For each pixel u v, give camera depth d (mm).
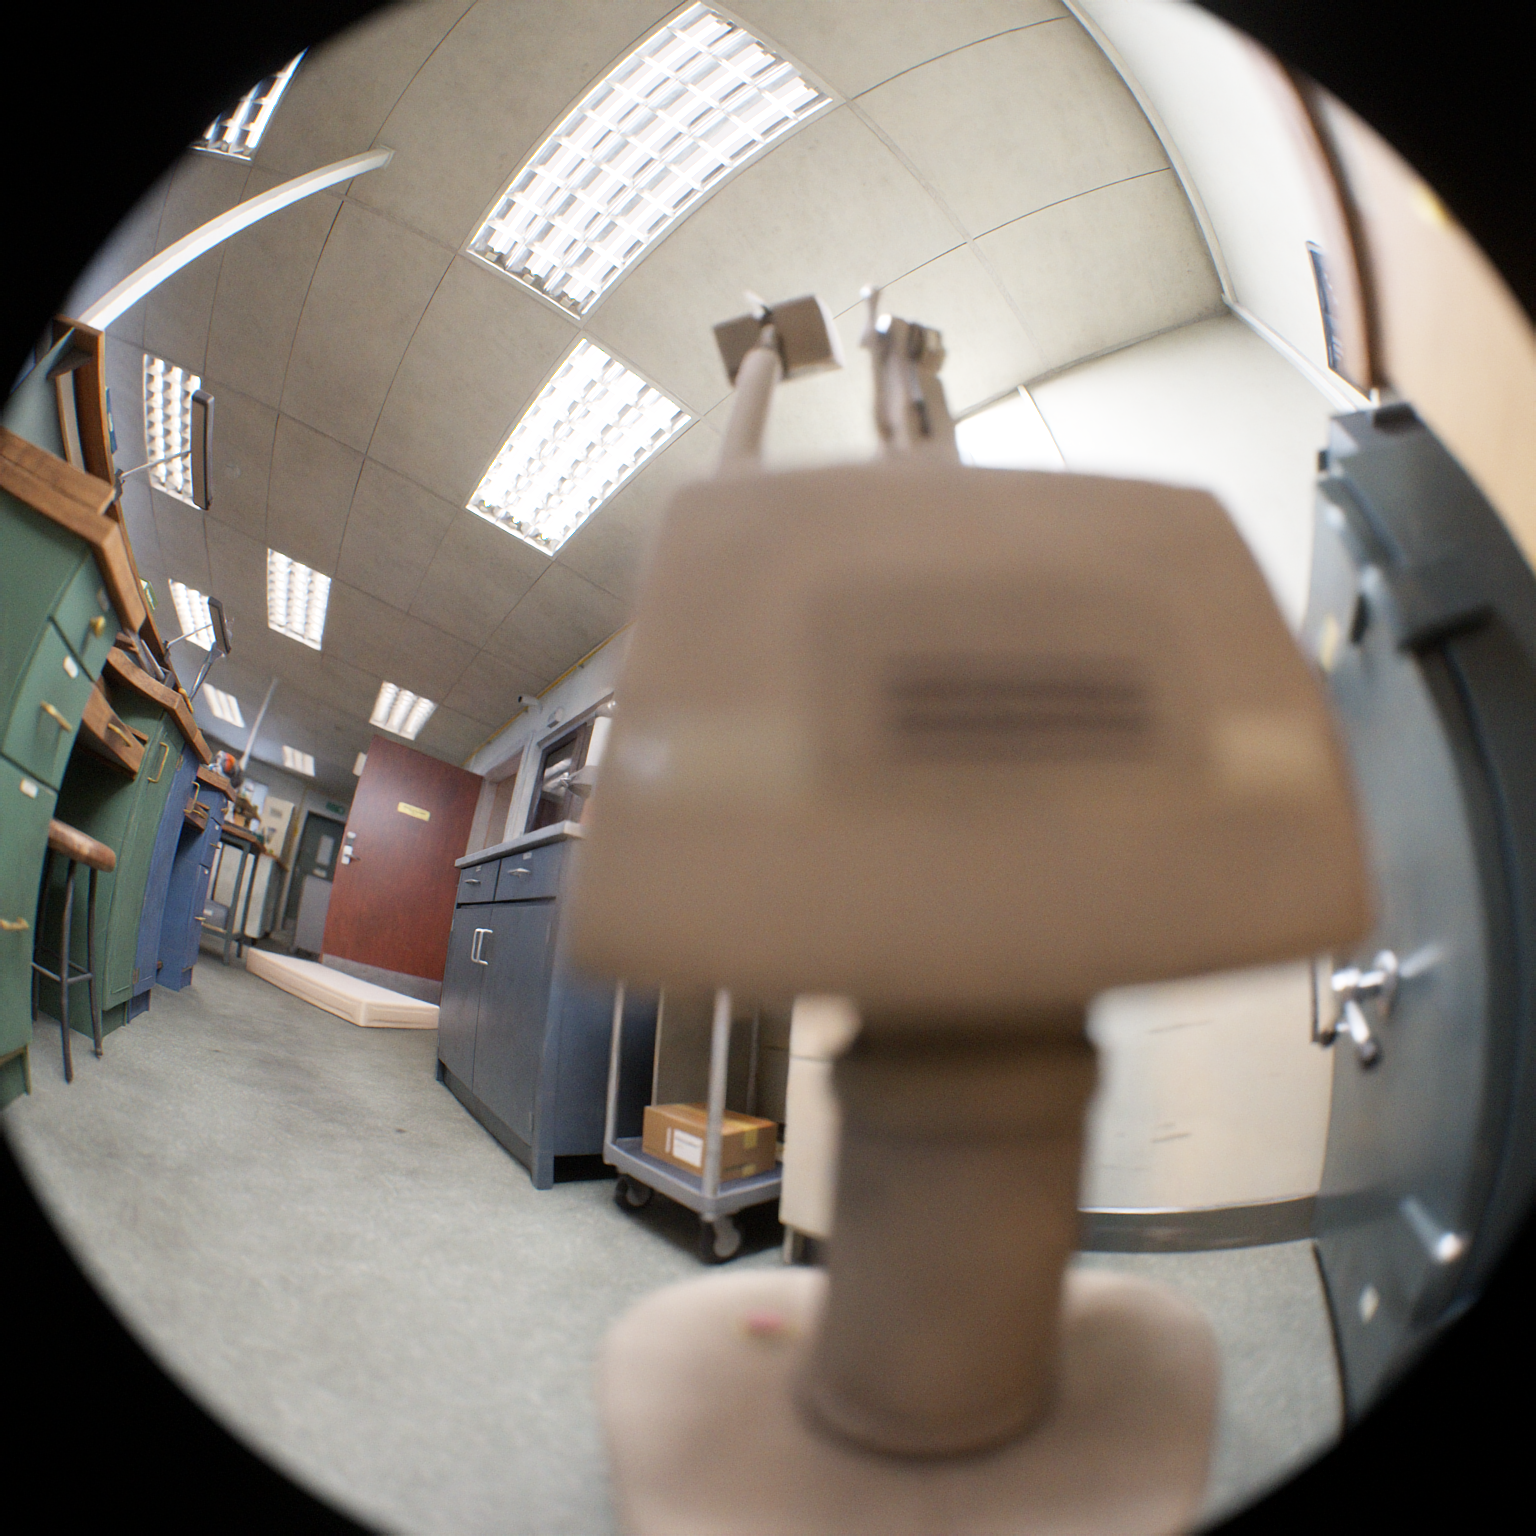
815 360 665
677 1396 170
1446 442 163
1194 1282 411
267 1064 942
